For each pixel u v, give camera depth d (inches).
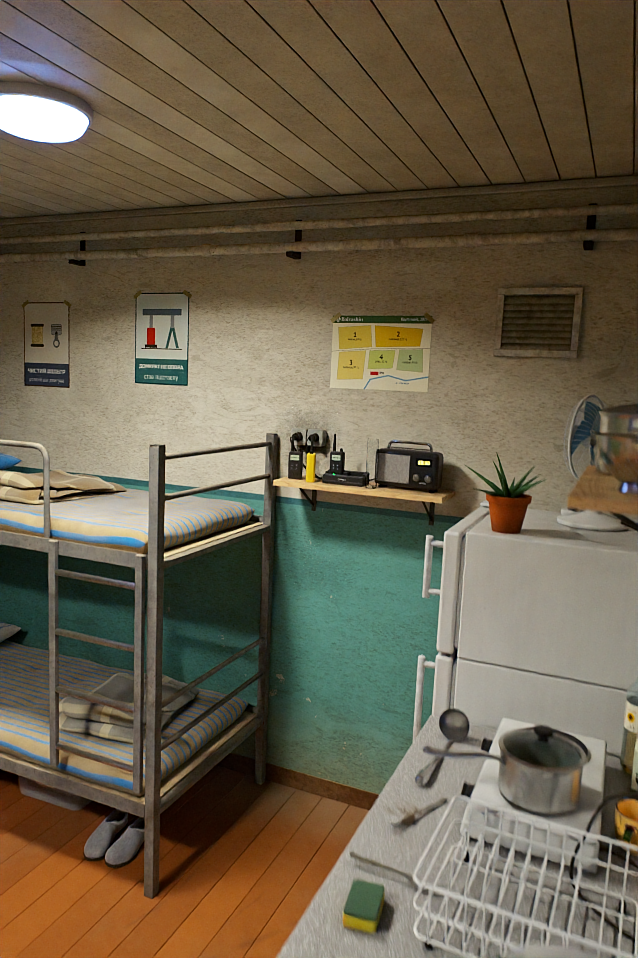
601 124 78.54
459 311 108.09
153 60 67.61
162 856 108.86
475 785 61.94
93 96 76.97
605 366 100.72
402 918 49.82
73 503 114.53
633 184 96.02
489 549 77.99
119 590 140.42
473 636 79.74
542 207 101.84
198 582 132.59
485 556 78.25
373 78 69.37
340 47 63.32
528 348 103.92
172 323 128.79
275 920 96.96
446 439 110.92
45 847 109.74
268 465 121.69
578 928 49.62
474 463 109.57
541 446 105.32
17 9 59.32
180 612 135.01
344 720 123.34
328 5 56.37
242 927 95.45
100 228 133.13
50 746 103.47
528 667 77.63
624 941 48.62
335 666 122.94
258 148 91.78
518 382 105.69
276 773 129.82
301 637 125.02
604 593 73.66
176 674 136.96
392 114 78.33
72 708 112.47
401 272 111.00
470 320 107.58
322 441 117.63
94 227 133.65
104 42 64.37
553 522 87.27
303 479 116.20
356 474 113.25
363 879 53.59
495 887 53.35
